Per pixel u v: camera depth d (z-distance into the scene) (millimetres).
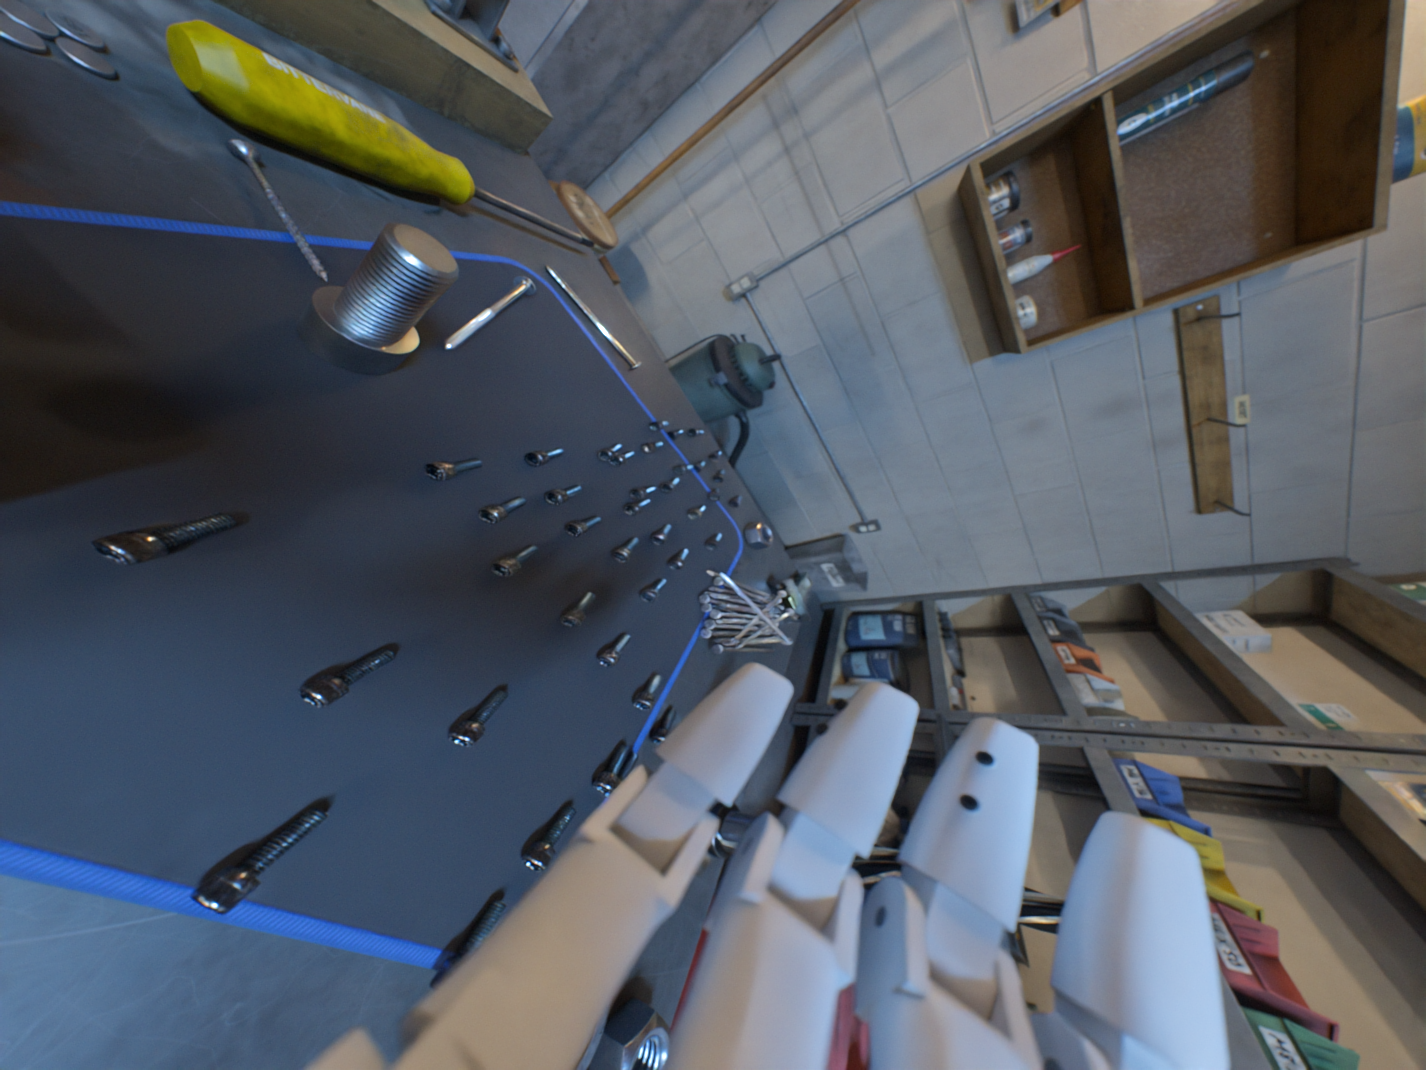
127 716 91
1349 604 1368
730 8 1023
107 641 92
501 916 134
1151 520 1510
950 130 1099
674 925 189
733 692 65
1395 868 890
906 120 1115
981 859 55
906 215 1232
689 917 197
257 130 148
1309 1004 819
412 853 122
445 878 126
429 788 130
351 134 161
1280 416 1220
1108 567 1671
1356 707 1224
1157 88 947
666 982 177
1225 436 1277
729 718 61
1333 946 868
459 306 198
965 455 1596
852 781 59
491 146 264
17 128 108
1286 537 1399
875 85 1099
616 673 203
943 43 1016
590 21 919
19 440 91
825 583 1917
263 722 106
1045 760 1415
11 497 88
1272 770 1165
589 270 310
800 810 57
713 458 369
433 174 190
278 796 105
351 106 158
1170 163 1005
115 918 85
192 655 101
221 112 141
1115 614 1786
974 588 1952
